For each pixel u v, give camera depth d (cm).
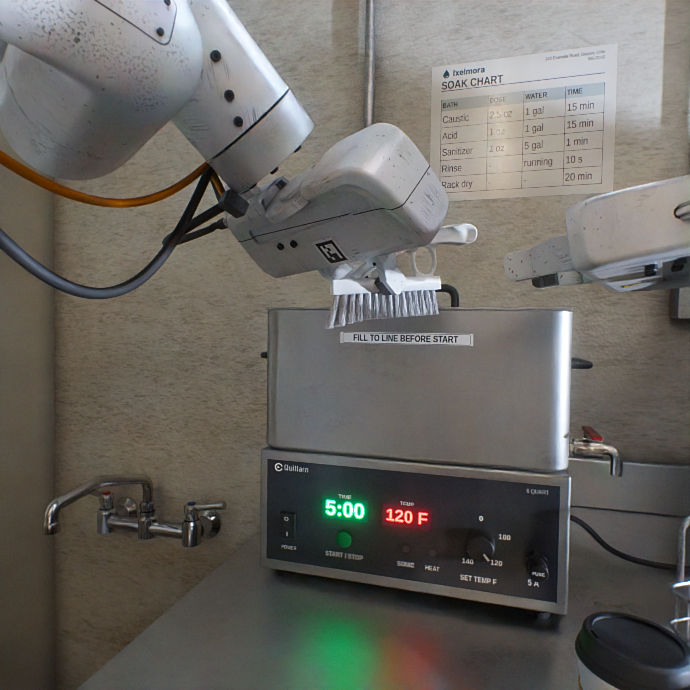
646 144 79.6
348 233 35.1
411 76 89.6
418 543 51.9
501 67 85.3
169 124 103.7
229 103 30.1
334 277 42.5
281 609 50.8
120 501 108.3
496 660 43.4
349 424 53.7
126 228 107.3
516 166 85.1
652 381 80.3
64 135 24.9
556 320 47.8
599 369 82.4
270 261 43.8
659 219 23.2
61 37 19.2
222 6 29.4
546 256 30.3
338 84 93.4
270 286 98.3
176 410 105.0
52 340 113.0
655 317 79.9
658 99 79.0
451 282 88.6
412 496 52.0
